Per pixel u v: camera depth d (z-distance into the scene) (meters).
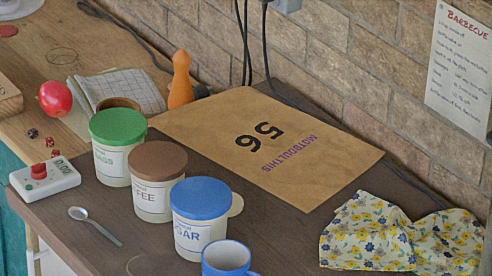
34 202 2.308
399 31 2.340
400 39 2.338
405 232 2.209
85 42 3.039
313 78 2.594
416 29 2.293
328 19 2.490
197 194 2.163
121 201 2.318
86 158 2.418
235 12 2.751
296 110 2.561
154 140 2.471
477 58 2.188
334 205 2.327
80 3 3.171
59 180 2.323
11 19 3.107
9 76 2.912
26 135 2.731
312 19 2.531
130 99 2.697
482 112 2.222
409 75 2.352
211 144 2.463
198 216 2.121
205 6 2.830
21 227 2.871
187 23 2.917
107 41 3.045
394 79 2.390
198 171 2.396
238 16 2.644
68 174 2.337
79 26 3.097
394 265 2.195
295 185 2.368
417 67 2.327
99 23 3.111
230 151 2.447
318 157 2.440
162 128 2.500
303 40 2.580
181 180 2.193
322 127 2.515
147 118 2.795
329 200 2.338
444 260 2.194
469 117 2.253
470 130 2.262
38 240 2.438
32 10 3.133
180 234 2.169
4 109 2.764
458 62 2.229
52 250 2.362
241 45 2.766
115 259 2.190
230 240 2.095
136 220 2.276
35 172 2.317
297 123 2.528
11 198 2.343
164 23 2.998
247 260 2.082
